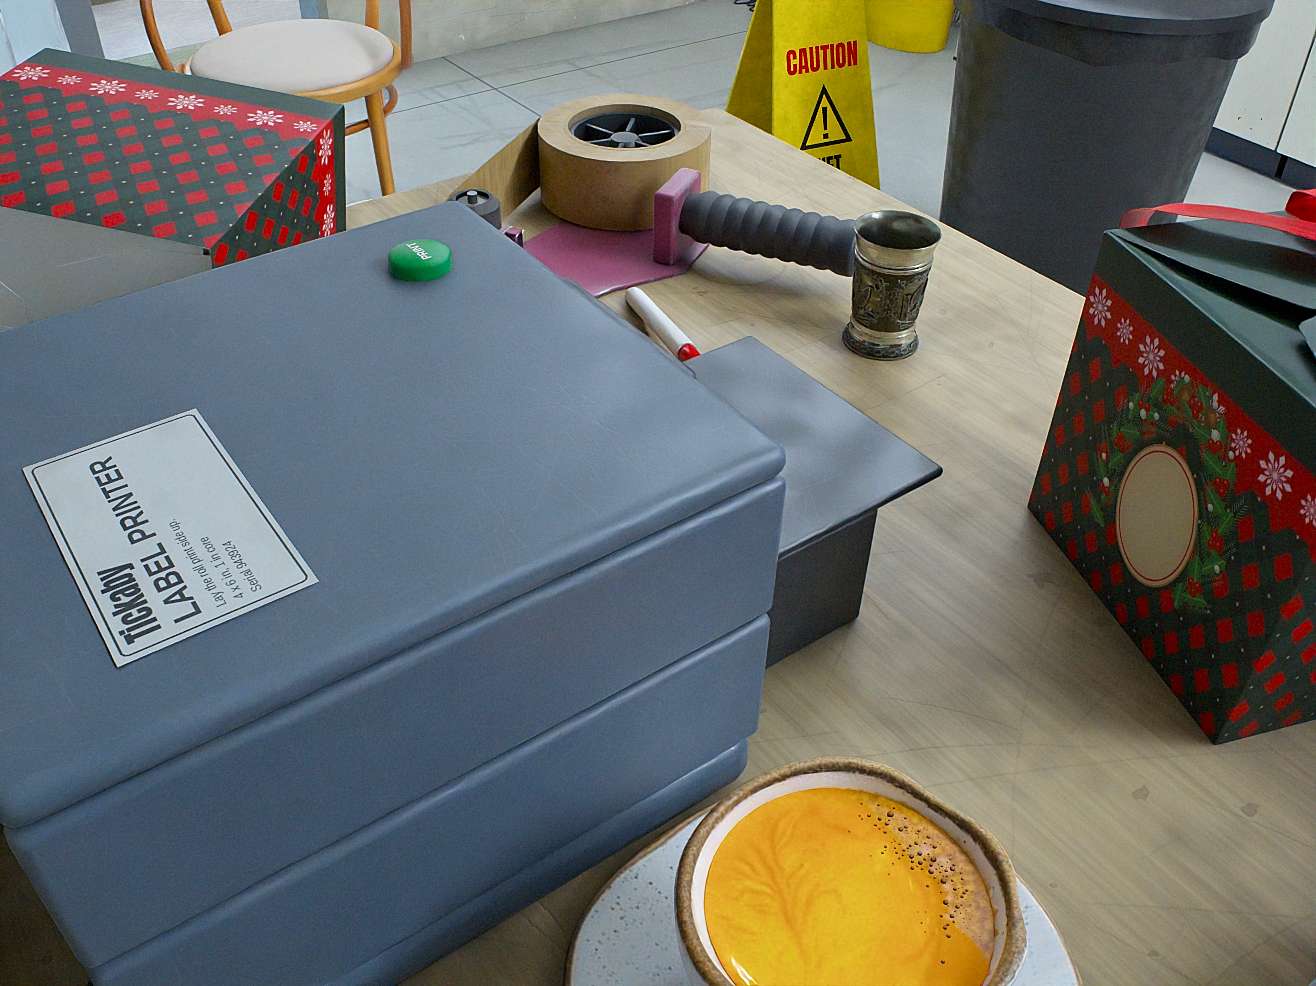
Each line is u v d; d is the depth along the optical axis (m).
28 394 0.349
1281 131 2.910
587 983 0.356
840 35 2.432
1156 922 0.392
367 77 2.275
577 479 0.322
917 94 3.420
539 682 0.323
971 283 0.727
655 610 0.338
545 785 0.353
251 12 3.911
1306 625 0.412
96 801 0.253
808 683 0.473
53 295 0.462
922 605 0.508
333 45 2.320
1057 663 0.483
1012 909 0.312
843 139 2.524
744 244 0.704
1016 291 0.721
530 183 0.797
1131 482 0.475
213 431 0.336
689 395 0.354
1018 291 0.721
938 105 3.357
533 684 0.322
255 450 0.330
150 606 0.281
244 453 0.328
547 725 0.337
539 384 0.357
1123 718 0.461
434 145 3.069
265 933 0.310
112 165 0.469
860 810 0.344
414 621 0.283
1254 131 2.964
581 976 0.357
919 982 0.303
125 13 3.901
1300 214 0.465
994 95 2.092
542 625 0.311
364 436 0.336
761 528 0.348
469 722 0.314
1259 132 2.954
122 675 0.264
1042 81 2.006
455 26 3.564
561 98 3.337
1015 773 0.440
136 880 0.270
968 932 0.313
